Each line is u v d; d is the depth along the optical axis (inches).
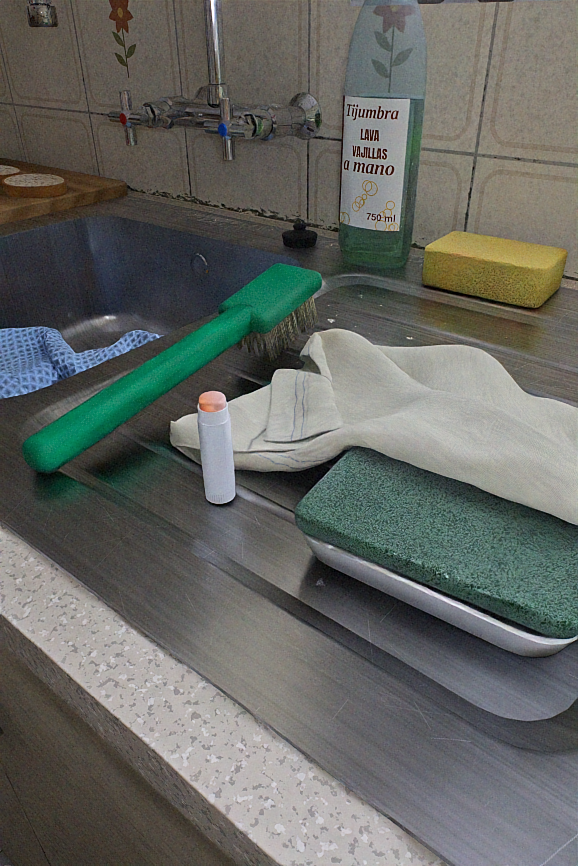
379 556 9.75
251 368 17.71
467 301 21.56
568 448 13.21
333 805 7.62
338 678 8.97
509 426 10.89
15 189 31.80
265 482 13.28
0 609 10.22
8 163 40.09
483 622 9.12
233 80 28.57
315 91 26.26
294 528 12.06
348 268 24.13
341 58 24.93
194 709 8.70
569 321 19.83
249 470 13.64
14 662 12.17
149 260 31.35
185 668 9.26
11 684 13.29
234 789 7.78
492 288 20.97
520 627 9.80
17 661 11.97
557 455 10.28
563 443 13.42
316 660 9.22
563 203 22.17
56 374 24.66
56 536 11.51
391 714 8.49
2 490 12.66
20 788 19.53
